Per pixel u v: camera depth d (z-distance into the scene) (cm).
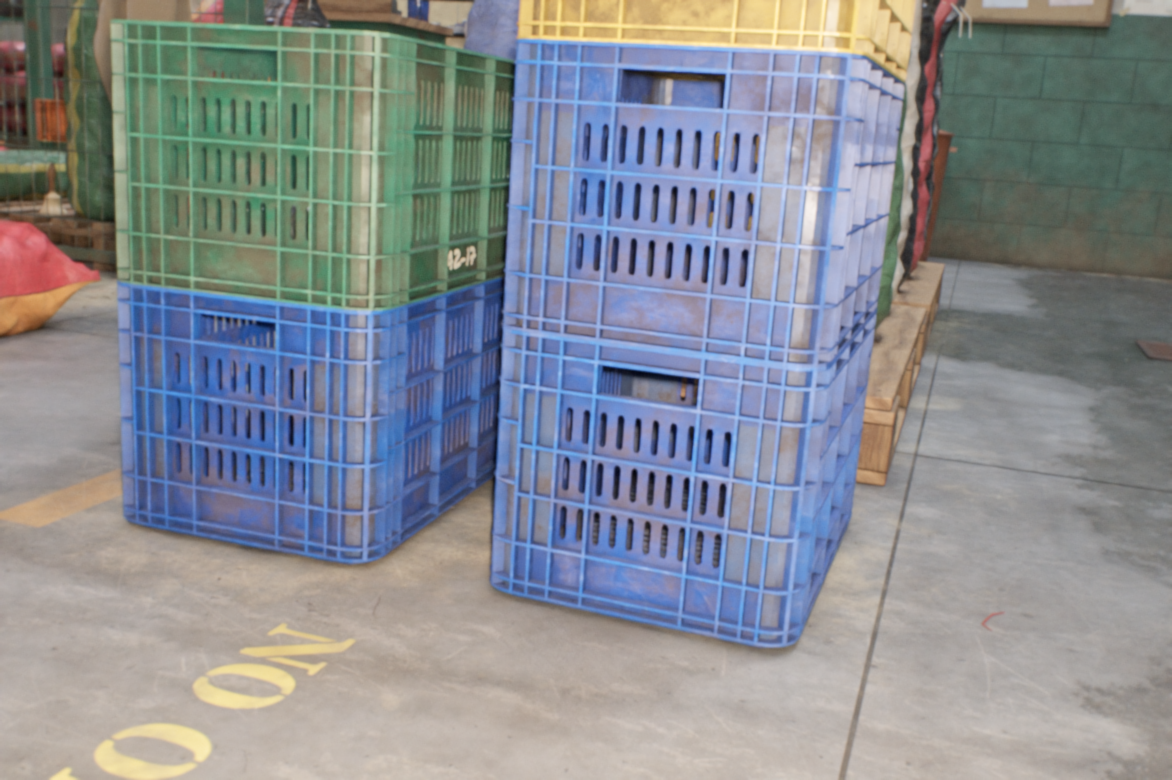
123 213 135.0
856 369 142.3
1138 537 165.0
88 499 151.6
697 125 112.1
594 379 119.7
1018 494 182.0
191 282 132.3
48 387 207.3
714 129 111.6
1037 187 554.1
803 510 118.6
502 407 125.2
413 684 108.2
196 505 138.6
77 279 257.8
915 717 108.3
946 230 571.5
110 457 169.7
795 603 120.8
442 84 138.4
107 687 103.8
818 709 108.6
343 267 126.2
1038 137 549.7
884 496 176.2
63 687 103.3
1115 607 138.4
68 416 189.7
